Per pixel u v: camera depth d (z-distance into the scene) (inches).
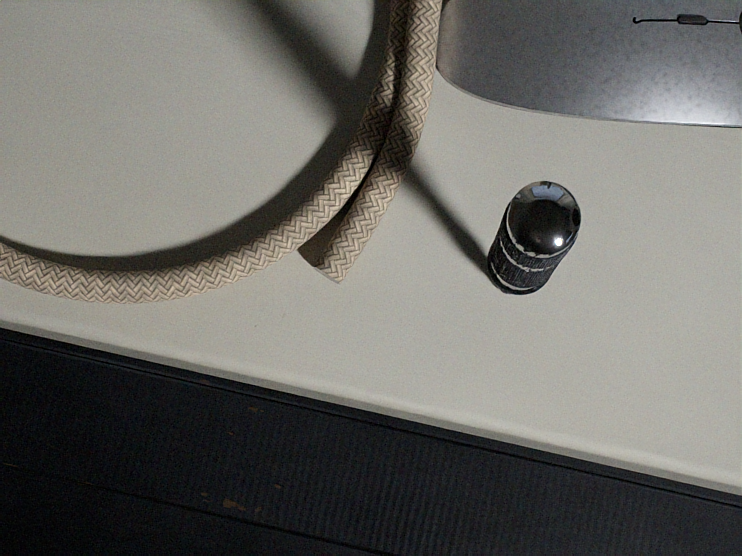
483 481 49.56
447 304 21.13
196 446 50.06
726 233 21.16
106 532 49.71
